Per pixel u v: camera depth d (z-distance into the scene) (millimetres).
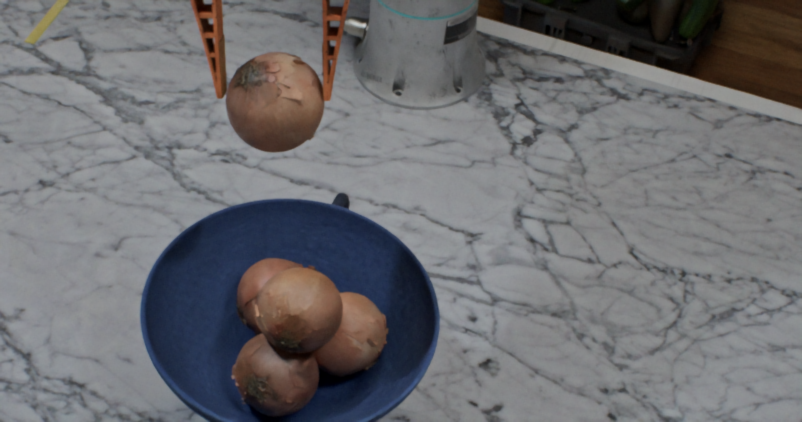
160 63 1618
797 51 2834
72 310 1355
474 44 1587
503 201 1485
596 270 1422
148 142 1525
